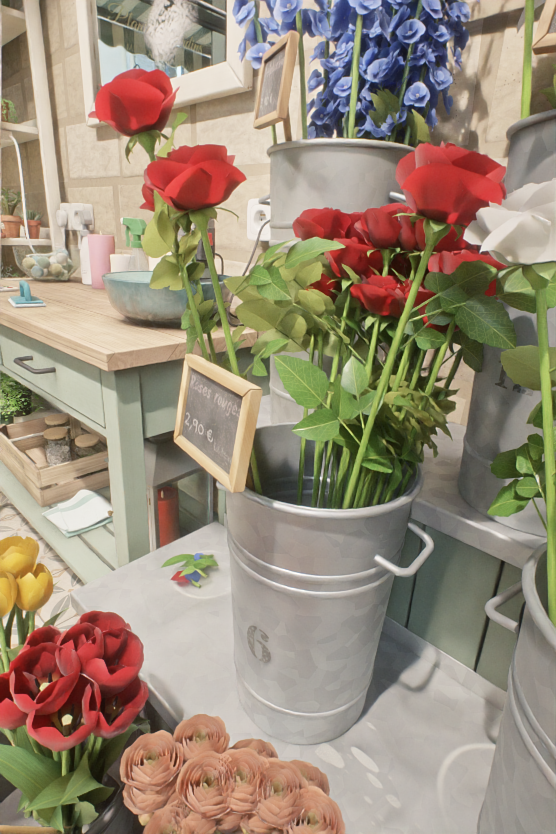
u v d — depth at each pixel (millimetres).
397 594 641
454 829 449
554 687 282
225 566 789
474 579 554
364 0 481
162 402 815
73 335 790
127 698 445
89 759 480
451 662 602
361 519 400
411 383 431
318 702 489
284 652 465
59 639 430
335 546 407
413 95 587
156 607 697
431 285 307
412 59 581
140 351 725
